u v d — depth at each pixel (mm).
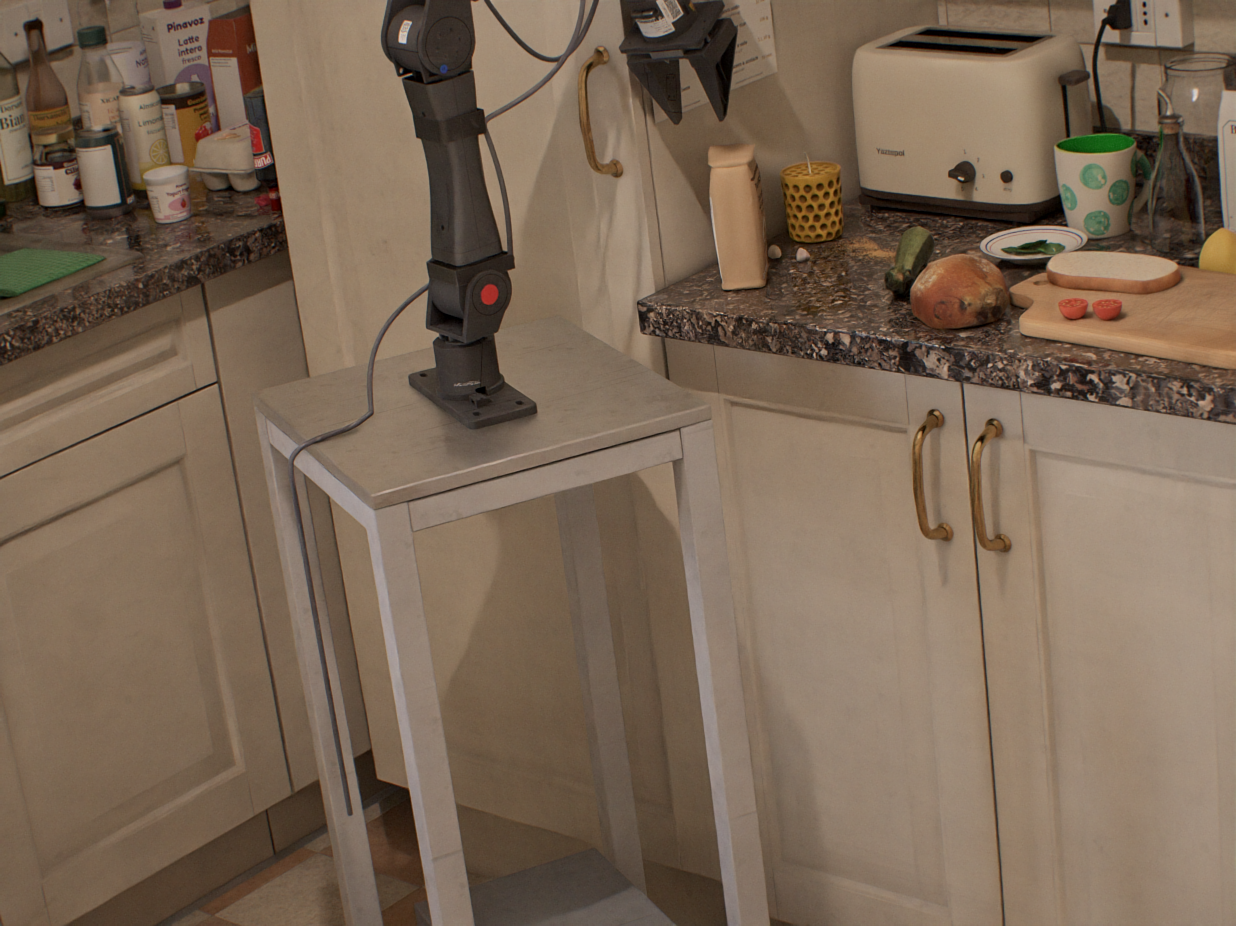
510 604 3561
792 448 3168
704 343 3142
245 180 3828
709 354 3198
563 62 2917
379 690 3788
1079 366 2827
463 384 2985
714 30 3058
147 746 3700
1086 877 3108
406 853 3978
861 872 3334
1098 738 3028
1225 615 2870
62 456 3524
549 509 3455
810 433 3148
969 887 3223
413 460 2867
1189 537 2862
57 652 3563
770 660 3309
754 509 3243
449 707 3708
